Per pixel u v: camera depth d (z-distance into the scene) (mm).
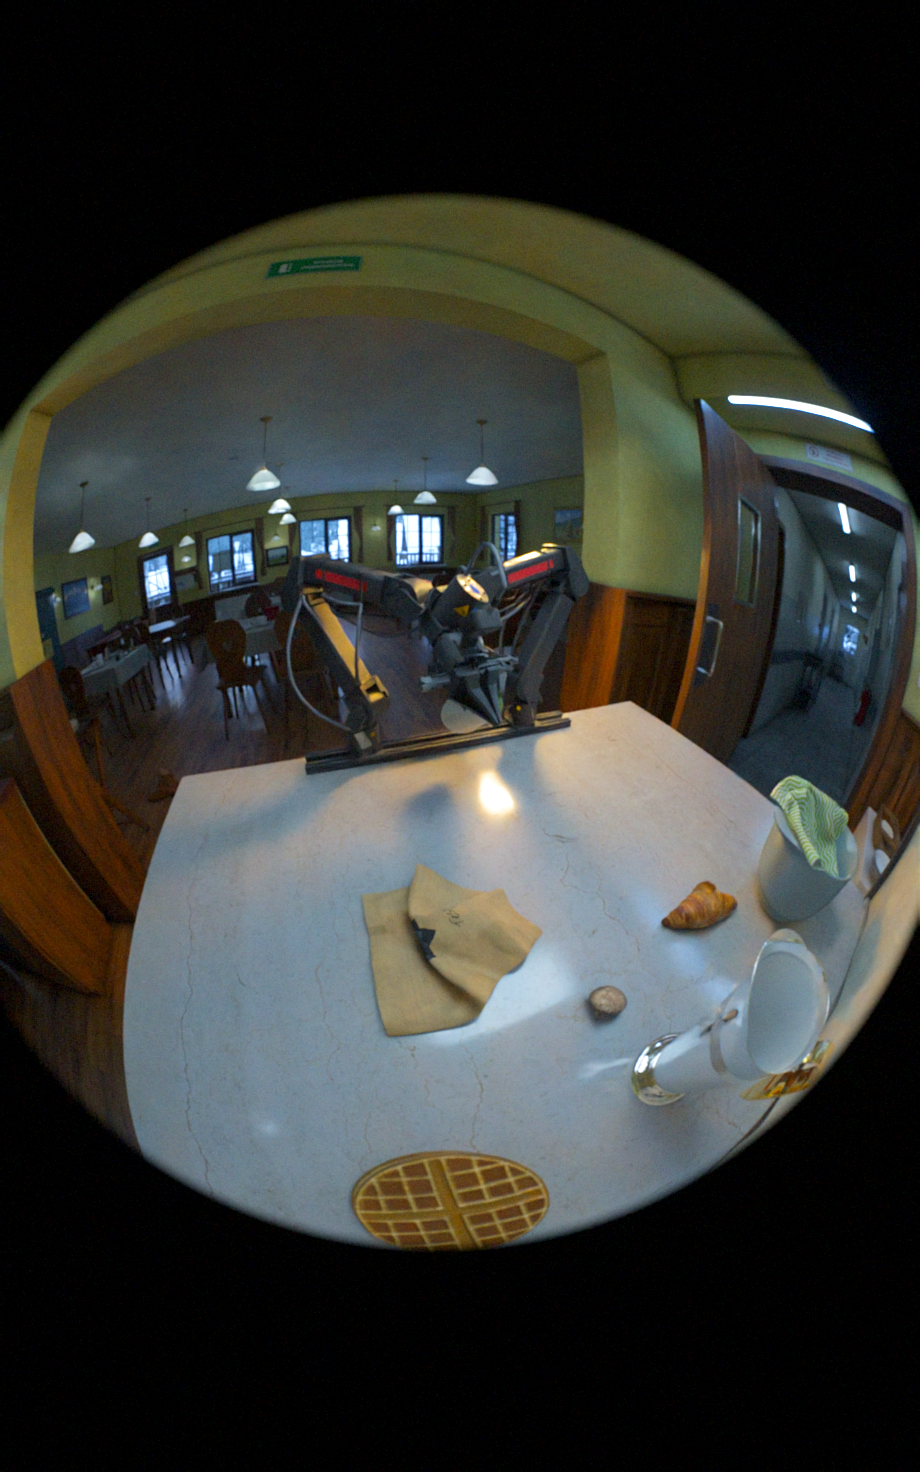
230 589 6275
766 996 120
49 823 641
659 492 981
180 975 275
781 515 1387
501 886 465
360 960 357
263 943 358
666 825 540
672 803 592
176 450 1808
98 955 667
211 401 1246
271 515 5985
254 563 6375
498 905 401
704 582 861
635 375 689
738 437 603
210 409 1357
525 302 466
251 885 442
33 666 544
